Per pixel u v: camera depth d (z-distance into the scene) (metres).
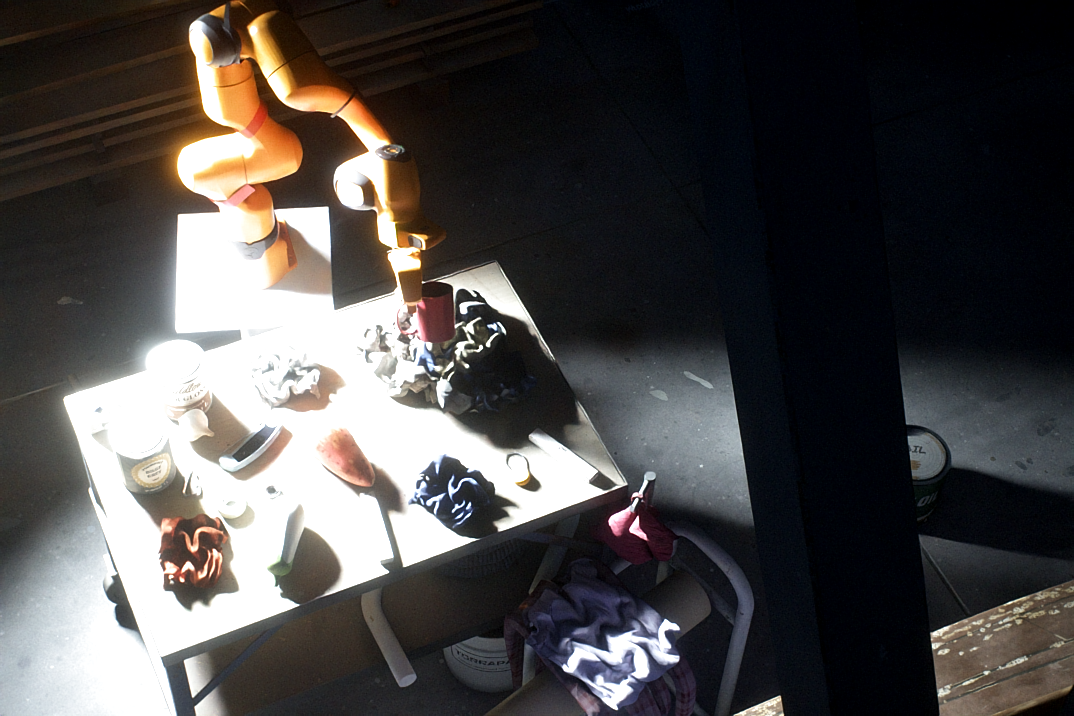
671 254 5.050
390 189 3.498
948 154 5.321
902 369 4.828
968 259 5.073
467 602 3.855
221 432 3.709
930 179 5.257
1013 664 3.250
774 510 0.674
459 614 3.837
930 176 5.264
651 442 4.656
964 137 5.366
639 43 5.571
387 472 3.662
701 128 0.628
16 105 4.877
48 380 4.717
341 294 4.928
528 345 3.872
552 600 3.613
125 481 3.598
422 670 4.238
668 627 3.572
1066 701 0.501
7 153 4.855
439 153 5.260
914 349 4.870
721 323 4.904
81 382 4.717
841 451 0.647
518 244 5.055
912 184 5.243
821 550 0.657
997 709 3.187
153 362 3.655
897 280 5.018
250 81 3.758
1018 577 4.445
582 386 4.759
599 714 3.531
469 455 3.693
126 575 3.870
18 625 4.279
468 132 5.315
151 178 5.163
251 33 3.557
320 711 4.167
